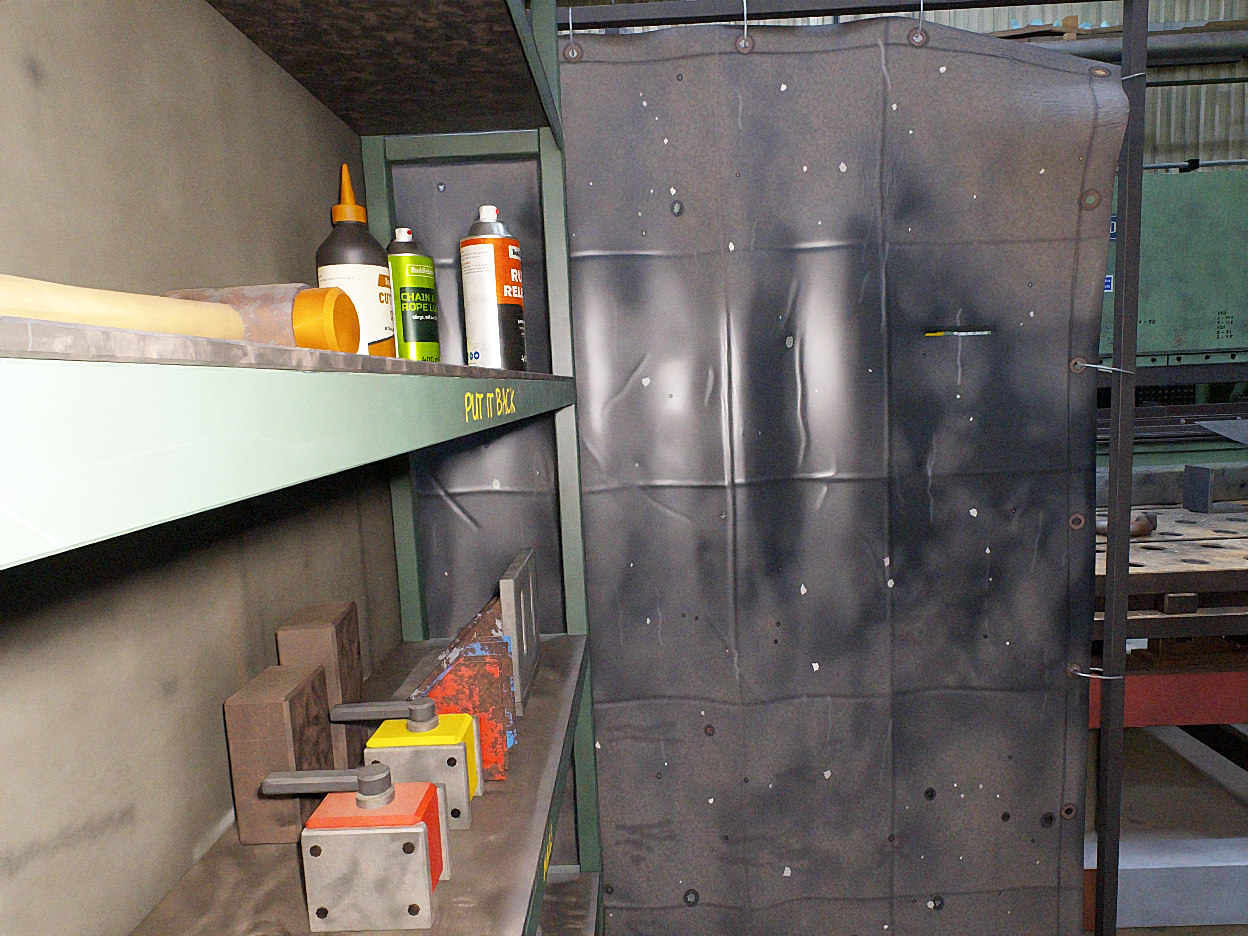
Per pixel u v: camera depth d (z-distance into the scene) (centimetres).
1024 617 129.8
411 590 105.1
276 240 74.4
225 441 16.2
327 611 69.3
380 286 78.5
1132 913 144.6
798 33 119.5
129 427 13.2
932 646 131.0
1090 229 118.7
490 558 129.4
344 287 76.6
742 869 133.3
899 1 116.6
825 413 125.7
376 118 91.7
